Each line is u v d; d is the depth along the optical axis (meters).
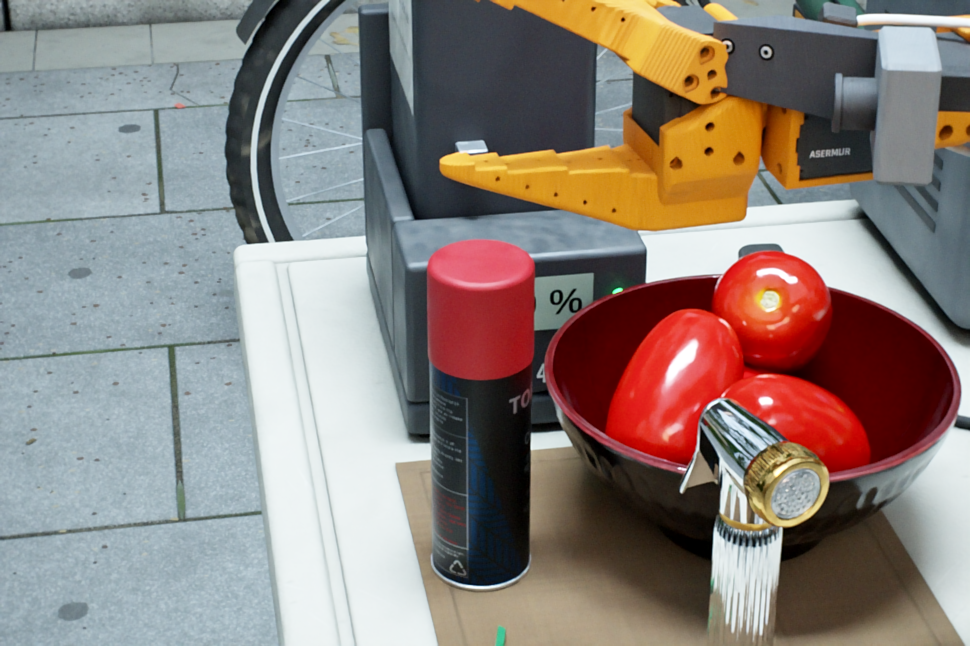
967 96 0.559
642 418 0.815
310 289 1.093
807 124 0.610
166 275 2.704
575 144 0.950
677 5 0.642
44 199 2.918
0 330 2.564
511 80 0.929
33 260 2.742
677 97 0.616
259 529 2.168
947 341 1.044
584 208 0.631
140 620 2.024
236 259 1.131
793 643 0.813
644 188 0.629
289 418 0.973
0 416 2.376
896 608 0.835
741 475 0.694
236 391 2.430
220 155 3.063
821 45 0.588
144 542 2.146
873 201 1.132
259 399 0.990
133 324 2.580
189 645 1.988
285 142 3.109
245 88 2.240
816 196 2.940
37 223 2.847
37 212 2.879
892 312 0.902
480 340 0.786
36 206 2.897
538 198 0.627
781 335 0.854
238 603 2.050
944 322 1.063
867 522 0.891
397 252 0.931
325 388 0.998
